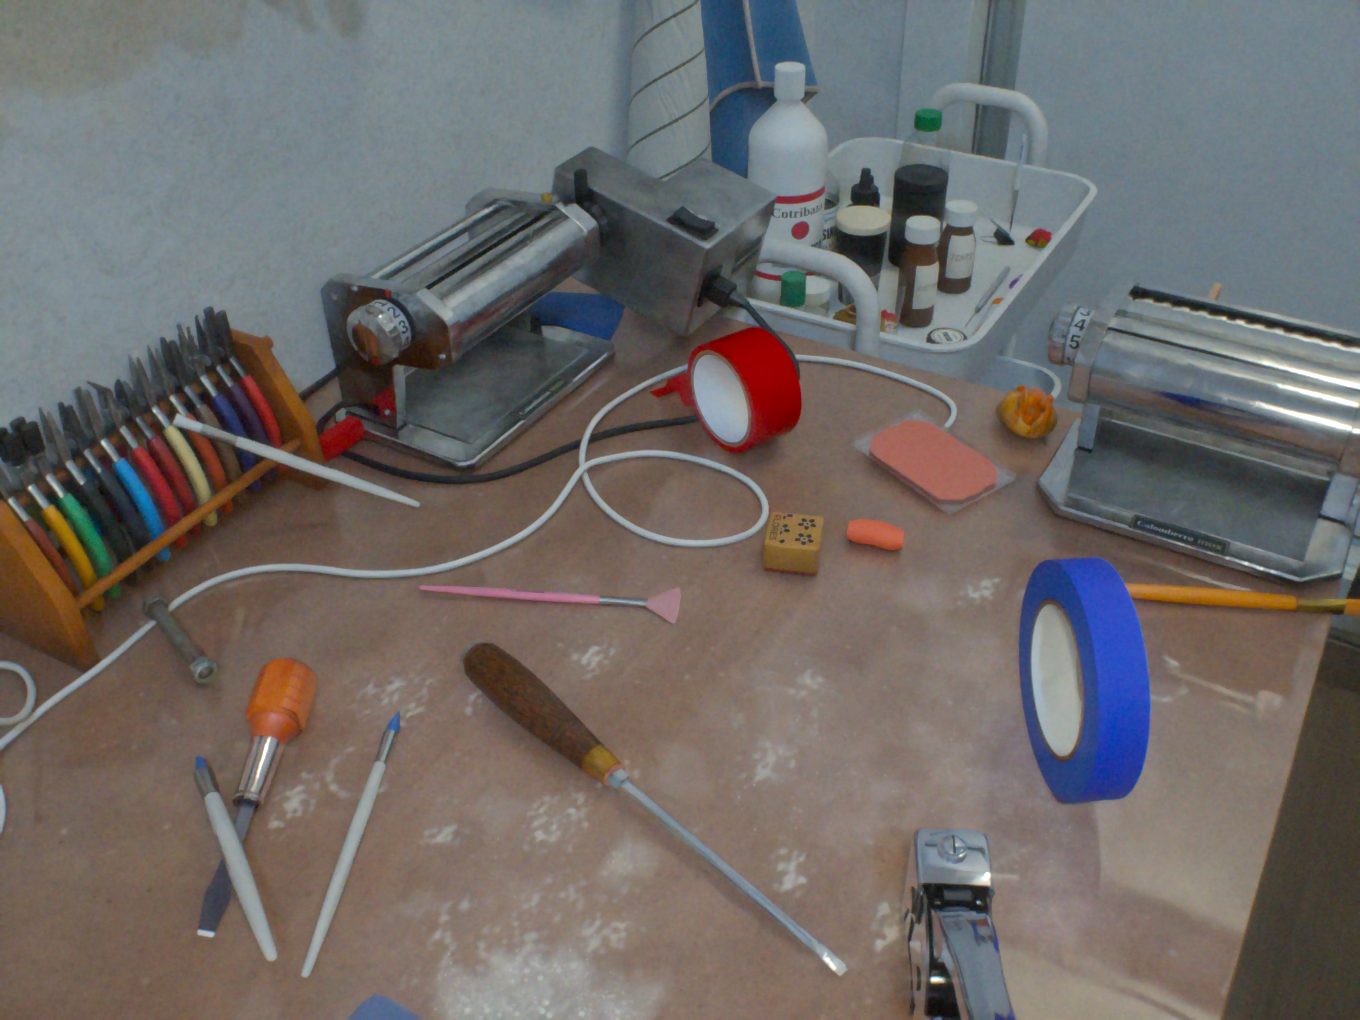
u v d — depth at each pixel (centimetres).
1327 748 164.8
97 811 66.5
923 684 72.9
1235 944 58.7
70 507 74.0
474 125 110.9
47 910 61.5
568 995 57.5
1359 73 139.0
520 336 103.5
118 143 80.6
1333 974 138.3
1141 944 58.9
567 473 90.4
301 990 57.9
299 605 79.5
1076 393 80.1
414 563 82.7
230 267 91.8
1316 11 138.0
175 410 80.6
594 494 87.5
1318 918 144.1
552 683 73.6
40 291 78.9
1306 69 141.7
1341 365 77.1
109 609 79.6
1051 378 151.2
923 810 65.6
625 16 125.9
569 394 98.9
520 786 67.5
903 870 62.6
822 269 107.0
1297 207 150.2
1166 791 66.2
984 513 85.7
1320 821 155.3
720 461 91.2
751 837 64.5
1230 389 75.3
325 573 81.8
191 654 73.9
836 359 101.5
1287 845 152.6
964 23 152.3
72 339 82.0
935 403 96.9
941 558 82.0
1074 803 65.7
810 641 76.0
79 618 73.3
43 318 79.7
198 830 65.4
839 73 165.6
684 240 95.4
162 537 78.3
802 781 67.3
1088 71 154.7
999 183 142.7
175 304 88.5
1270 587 79.0
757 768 68.1
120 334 85.2
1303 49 140.8
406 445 91.6
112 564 76.5
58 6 74.1
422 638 76.9
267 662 75.4
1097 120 157.3
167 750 69.9
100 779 68.3
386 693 73.2
